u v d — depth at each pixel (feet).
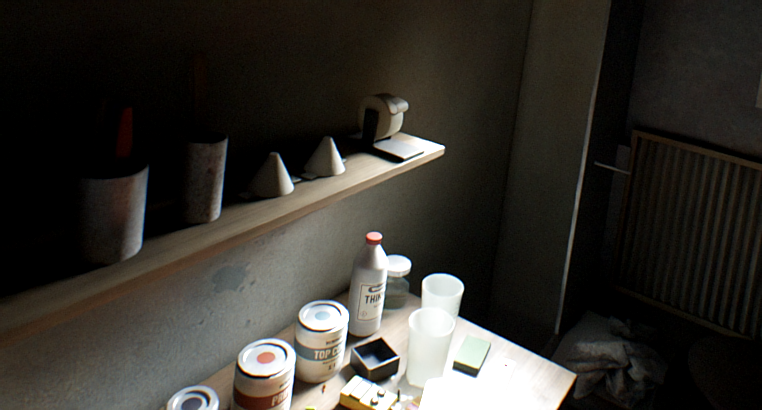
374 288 4.817
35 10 2.890
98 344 3.456
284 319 4.812
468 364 4.623
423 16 5.850
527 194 8.211
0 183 2.881
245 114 4.121
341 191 4.019
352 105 5.120
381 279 4.853
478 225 7.775
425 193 6.448
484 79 7.233
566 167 7.936
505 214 8.376
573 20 7.870
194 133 3.395
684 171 6.373
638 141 6.648
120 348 3.583
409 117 5.928
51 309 2.491
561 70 7.957
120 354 3.589
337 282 5.345
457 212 7.188
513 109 8.150
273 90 4.309
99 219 2.799
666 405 5.026
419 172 6.267
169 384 3.936
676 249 6.447
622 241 6.737
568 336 5.750
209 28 3.758
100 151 2.939
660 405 5.016
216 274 4.130
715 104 6.299
